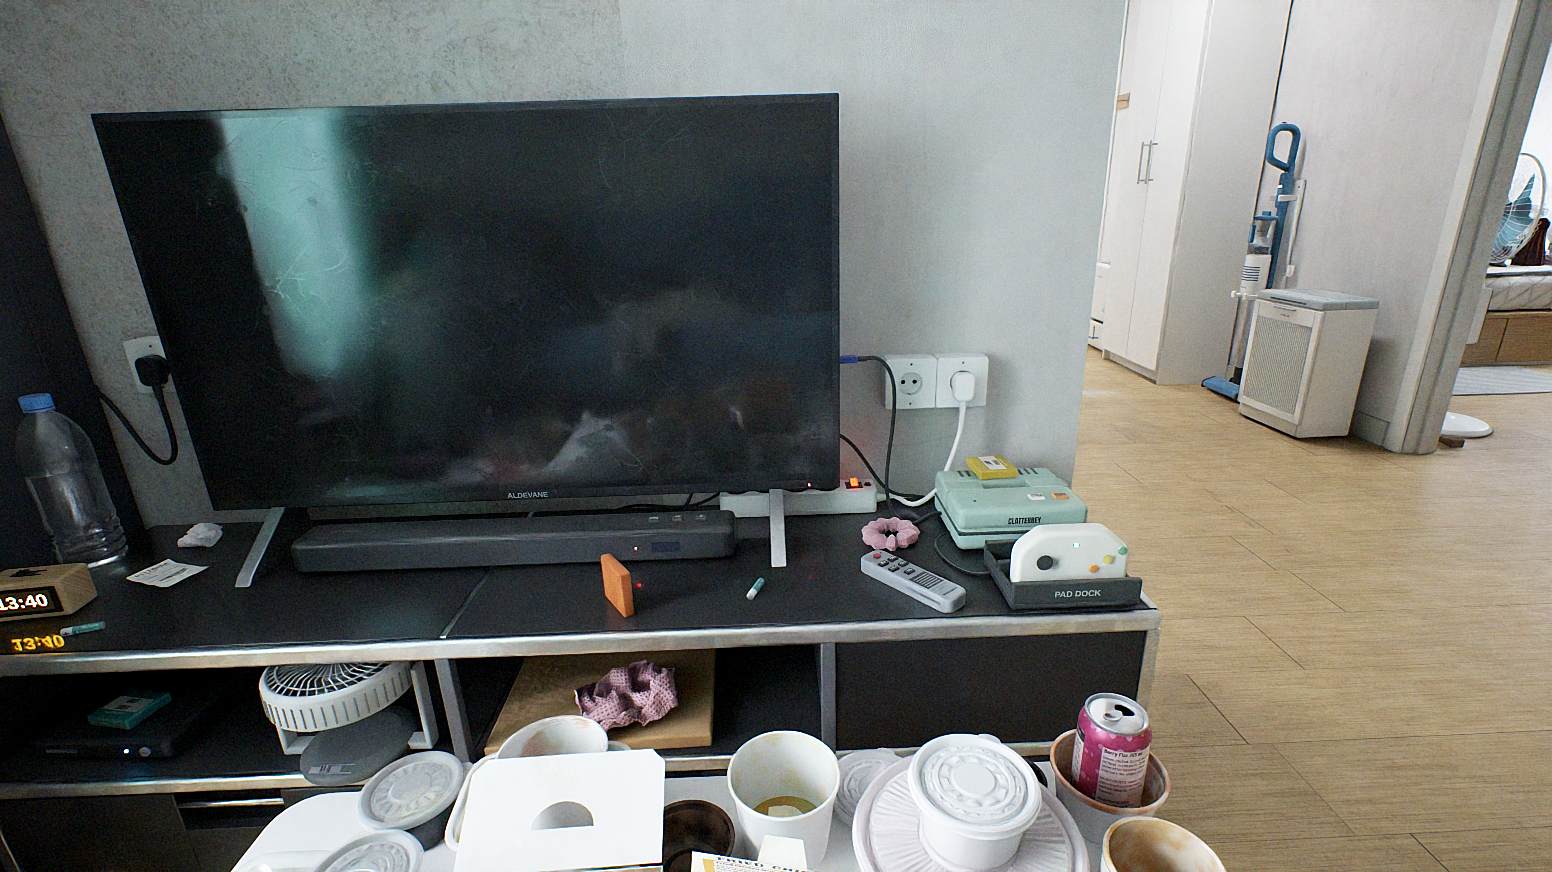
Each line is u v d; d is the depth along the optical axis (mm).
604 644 875
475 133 928
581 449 1073
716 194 961
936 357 1156
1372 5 2561
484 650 873
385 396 1038
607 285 996
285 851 703
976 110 1061
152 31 997
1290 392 2661
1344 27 2687
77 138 1038
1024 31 1029
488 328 1010
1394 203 2502
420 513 1245
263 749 976
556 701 1019
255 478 1072
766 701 1041
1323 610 1611
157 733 960
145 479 1210
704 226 974
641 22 1011
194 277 976
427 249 973
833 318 1020
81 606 960
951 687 915
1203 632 1546
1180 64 3137
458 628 898
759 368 1040
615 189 955
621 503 1250
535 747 728
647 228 973
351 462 1069
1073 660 907
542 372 1033
